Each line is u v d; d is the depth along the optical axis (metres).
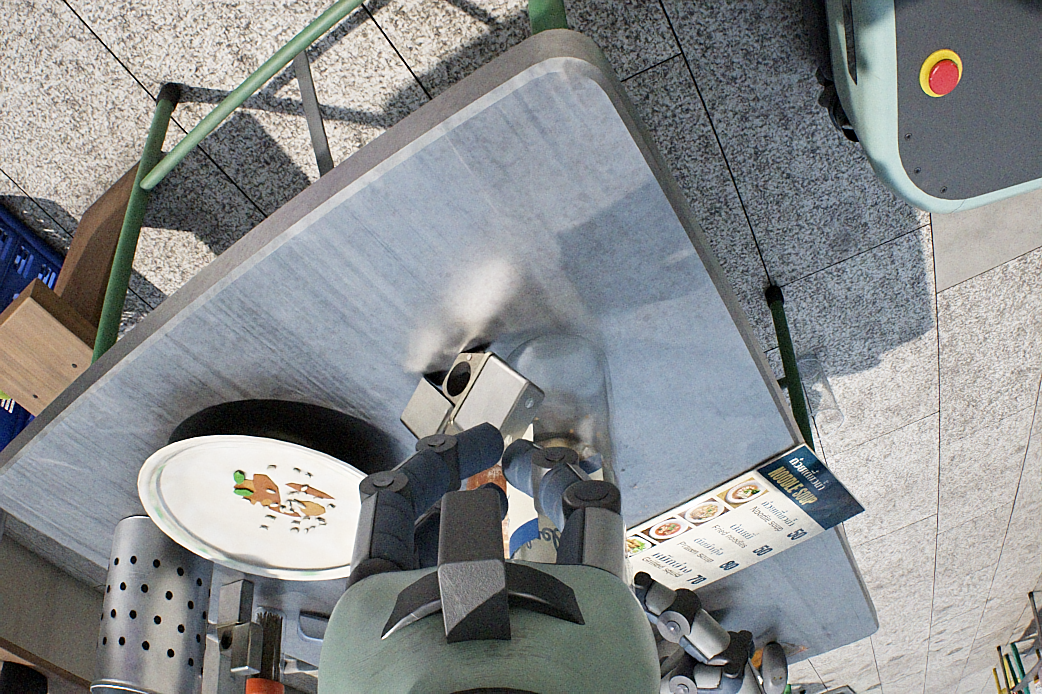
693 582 0.653
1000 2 0.498
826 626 0.823
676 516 0.548
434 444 0.274
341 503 0.494
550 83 0.278
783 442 0.484
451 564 0.151
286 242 0.330
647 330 0.390
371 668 0.162
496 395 0.360
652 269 0.356
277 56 0.642
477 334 0.385
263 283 0.348
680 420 0.455
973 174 0.647
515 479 0.293
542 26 0.417
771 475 0.512
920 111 0.593
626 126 0.295
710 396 0.438
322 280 0.349
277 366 0.396
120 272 0.675
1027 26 0.512
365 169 0.311
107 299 0.656
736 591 0.690
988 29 0.520
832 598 0.745
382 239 0.333
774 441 0.482
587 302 0.371
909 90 0.577
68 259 0.896
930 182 0.657
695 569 0.630
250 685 0.621
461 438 0.281
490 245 0.340
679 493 0.526
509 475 0.296
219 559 0.525
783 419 0.464
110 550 0.576
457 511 0.170
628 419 0.451
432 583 0.171
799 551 0.631
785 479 0.518
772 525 0.576
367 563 0.202
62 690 1.292
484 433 0.286
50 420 0.436
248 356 0.388
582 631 0.167
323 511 0.501
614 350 0.401
